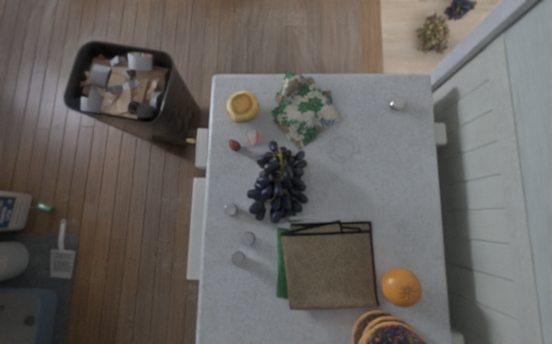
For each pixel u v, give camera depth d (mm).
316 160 640
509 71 517
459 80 663
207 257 616
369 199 619
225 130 664
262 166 615
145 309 1412
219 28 1663
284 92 650
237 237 620
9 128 1622
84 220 1507
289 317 587
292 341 579
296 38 1622
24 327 1378
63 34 1710
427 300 578
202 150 667
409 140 636
